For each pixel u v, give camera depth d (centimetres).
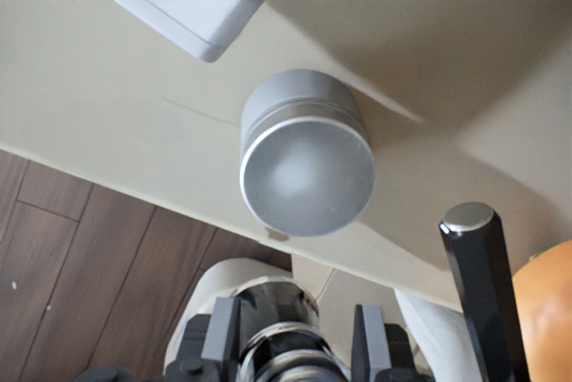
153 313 137.3
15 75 32.4
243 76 32.9
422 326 50.4
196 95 33.2
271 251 132.4
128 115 33.4
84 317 137.1
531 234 37.1
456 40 32.5
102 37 31.8
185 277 134.1
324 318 96.7
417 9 31.8
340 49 32.5
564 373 33.8
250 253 132.4
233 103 33.4
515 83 33.5
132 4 25.4
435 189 35.7
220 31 26.0
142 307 136.6
